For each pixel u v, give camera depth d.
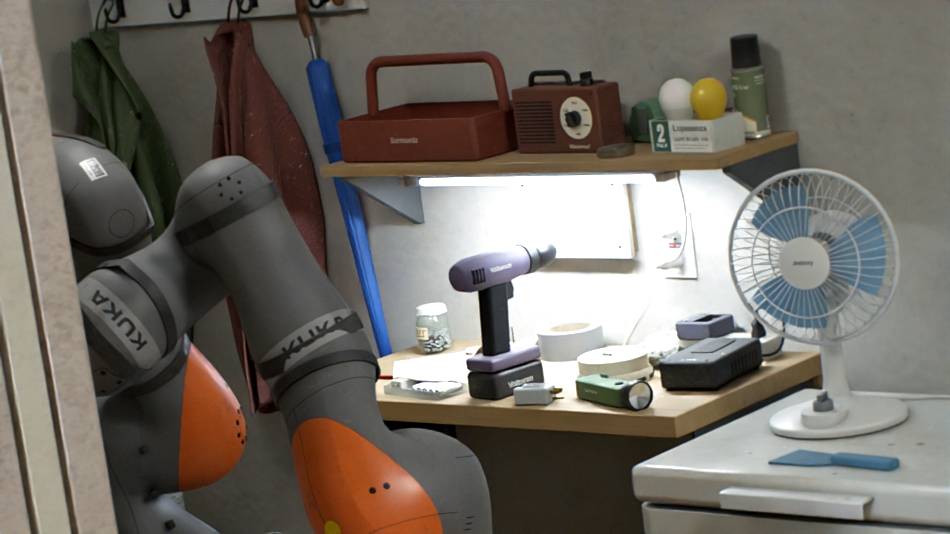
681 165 4.435
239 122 5.255
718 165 4.393
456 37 4.991
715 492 4.094
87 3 5.617
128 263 3.412
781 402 4.451
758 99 4.521
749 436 4.265
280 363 3.398
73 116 5.607
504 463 5.166
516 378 4.634
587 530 5.071
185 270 3.478
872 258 4.109
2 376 2.490
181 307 3.442
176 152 5.550
